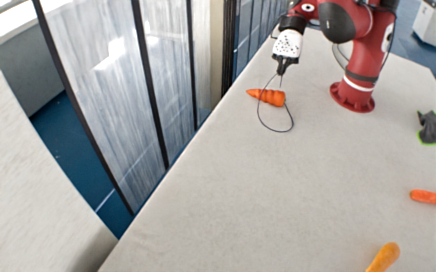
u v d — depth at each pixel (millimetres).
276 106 850
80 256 502
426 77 1071
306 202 581
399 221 517
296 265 473
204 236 531
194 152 707
